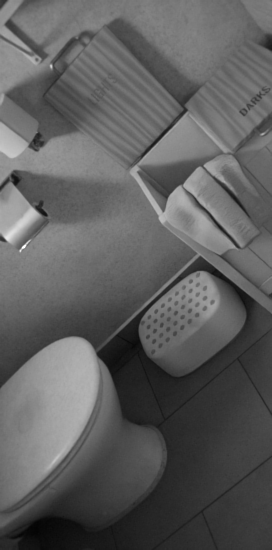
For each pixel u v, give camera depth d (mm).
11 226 1365
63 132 1359
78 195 1478
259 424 1399
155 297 1778
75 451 1216
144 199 1550
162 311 1664
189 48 1331
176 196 1196
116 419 1321
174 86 1377
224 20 1316
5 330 1679
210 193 1171
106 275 1672
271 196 1275
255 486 1323
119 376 1854
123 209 1549
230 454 1414
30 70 1248
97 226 1556
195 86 1394
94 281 1672
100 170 1453
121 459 1428
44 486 1232
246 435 1409
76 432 1204
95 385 1239
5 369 1775
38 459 1237
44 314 1688
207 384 1578
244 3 1282
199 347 1576
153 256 1684
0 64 1221
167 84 1368
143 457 1500
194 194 1172
